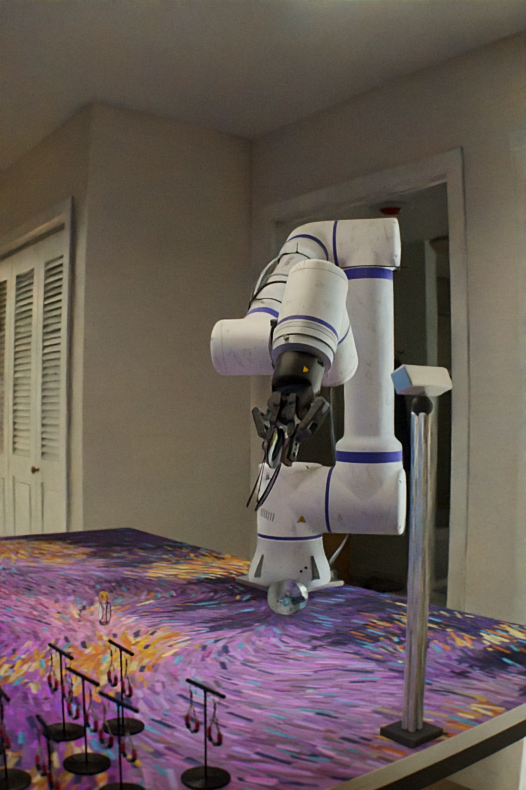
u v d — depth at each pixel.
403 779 0.888
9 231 3.563
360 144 2.777
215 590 1.799
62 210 3.004
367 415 1.764
